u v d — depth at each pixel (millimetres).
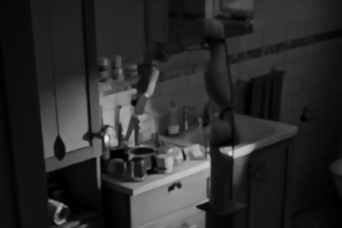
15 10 1224
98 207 2998
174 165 3130
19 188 1325
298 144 4415
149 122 3490
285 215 3731
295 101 4257
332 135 4643
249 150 3317
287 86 4160
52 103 2661
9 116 1266
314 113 4255
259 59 3916
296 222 4494
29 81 1286
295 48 4105
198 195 3218
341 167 4062
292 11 4000
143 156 3025
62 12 2573
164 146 3048
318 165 4636
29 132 1318
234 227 2710
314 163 4597
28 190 1341
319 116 4476
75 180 3066
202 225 3301
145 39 3326
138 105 2932
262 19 3846
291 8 3986
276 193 3630
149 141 3478
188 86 3601
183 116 3566
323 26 4225
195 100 3666
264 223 3637
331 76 4436
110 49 3203
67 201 3079
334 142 4685
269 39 3923
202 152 3280
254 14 3790
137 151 3143
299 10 4039
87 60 2702
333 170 4046
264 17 3853
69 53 2646
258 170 3455
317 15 4152
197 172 3154
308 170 4573
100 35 3142
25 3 1233
